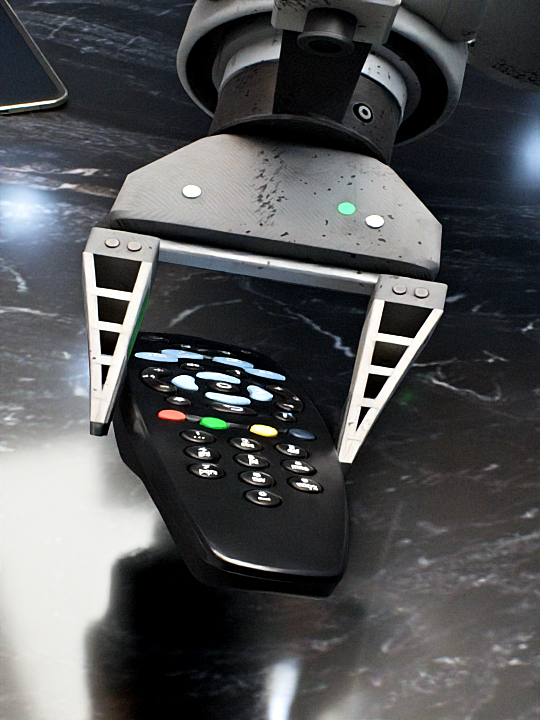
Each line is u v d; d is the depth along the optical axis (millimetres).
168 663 536
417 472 622
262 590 392
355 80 510
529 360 684
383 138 532
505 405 658
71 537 581
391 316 510
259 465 443
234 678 533
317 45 483
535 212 780
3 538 578
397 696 531
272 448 459
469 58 652
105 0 937
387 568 579
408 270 513
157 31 909
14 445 619
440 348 687
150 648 541
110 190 771
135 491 602
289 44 506
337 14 478
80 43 891
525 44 632
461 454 632
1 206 753
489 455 632
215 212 508
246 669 536
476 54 648
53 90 834
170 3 939
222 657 540
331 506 430
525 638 556
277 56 533
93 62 874
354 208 514
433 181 797
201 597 561
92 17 918
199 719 518
